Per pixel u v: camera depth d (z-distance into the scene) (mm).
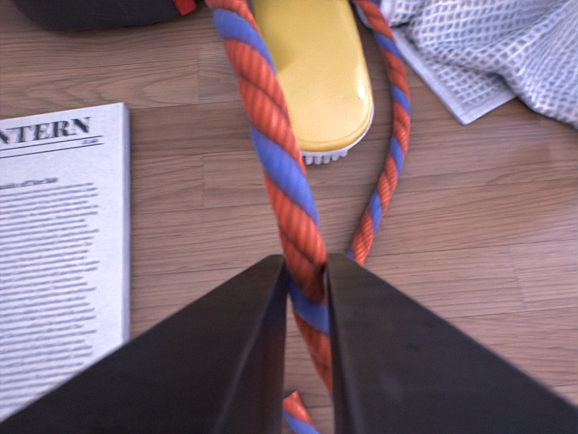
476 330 212
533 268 223
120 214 227
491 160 246
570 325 212
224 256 228
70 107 265
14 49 282
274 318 74
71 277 216
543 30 234
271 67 96
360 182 243
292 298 104
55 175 236
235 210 238
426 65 269
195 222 235
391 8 259
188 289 222
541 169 244
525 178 242
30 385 198
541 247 227
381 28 255
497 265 224
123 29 287
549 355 207
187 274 225
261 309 61
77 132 244
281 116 92
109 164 237
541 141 250
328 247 229
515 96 260
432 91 265
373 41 280
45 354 202
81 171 236
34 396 196
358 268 86
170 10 273
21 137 245
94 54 280
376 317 55
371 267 224
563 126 254
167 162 249
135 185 244
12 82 273
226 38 101
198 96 266
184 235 233
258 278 81
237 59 95
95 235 223
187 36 284
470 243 228
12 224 227
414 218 234
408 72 270
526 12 266
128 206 236
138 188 243
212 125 258
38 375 199
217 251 229
